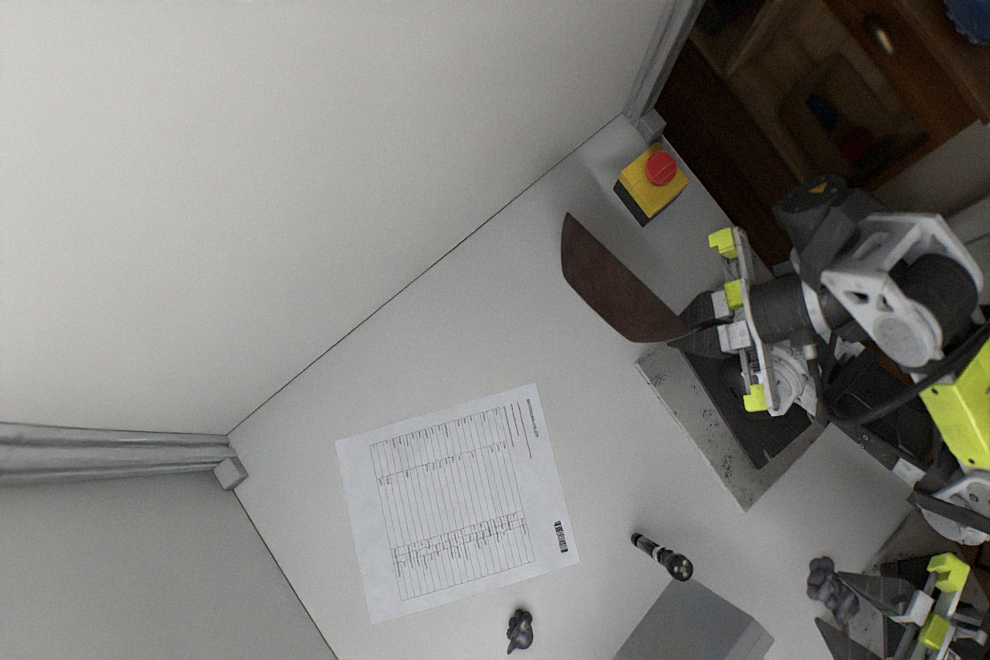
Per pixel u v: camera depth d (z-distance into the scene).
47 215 0.244
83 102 0.215
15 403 0.328
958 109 0.903
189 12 0.221
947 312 0.346
